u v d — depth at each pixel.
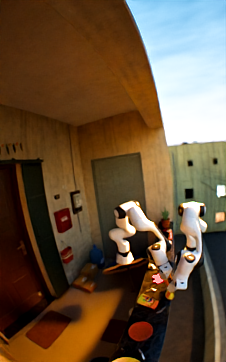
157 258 0.804
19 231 1.616
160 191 2.253
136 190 2.441
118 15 0.281
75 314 1.412
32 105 1.501
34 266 1.691
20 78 0.924
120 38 0.425
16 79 0.915
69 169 2.433
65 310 1.477
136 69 0.688
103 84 1.356
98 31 0.372
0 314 0.962
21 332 0.930
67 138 2.416
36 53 0.689
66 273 2.051
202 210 0.881
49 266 1.718
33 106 1.533
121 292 1.819
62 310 1.473
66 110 1.890
